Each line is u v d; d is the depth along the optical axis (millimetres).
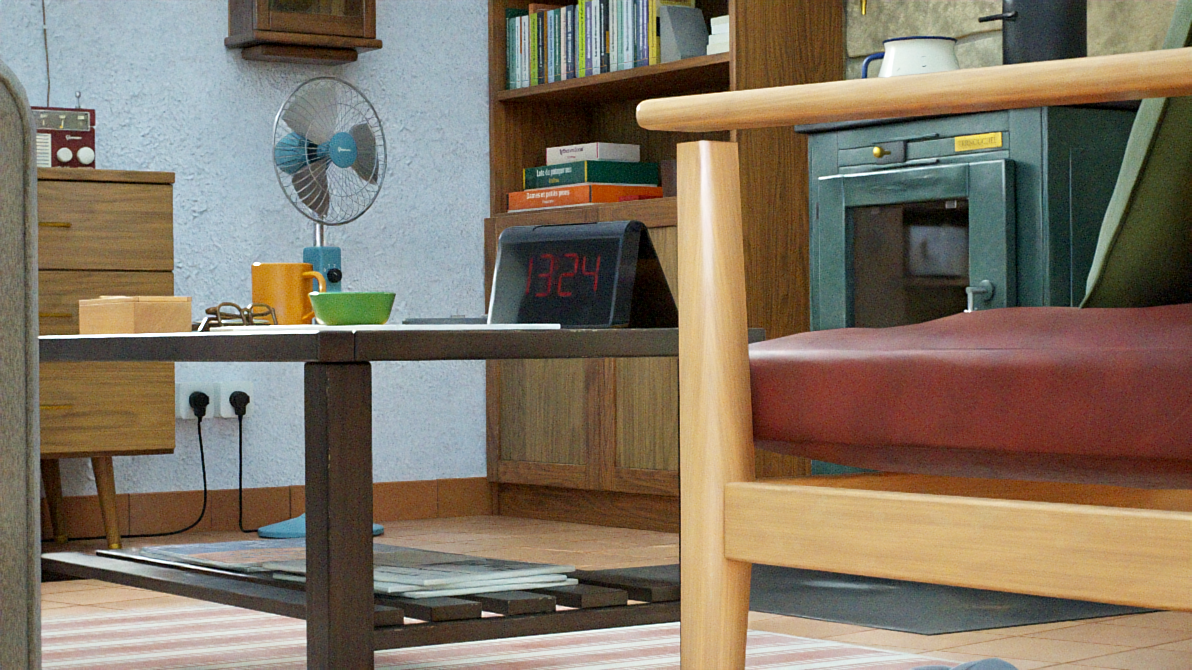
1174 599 1441
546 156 5697
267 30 5291
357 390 2244
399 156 5647
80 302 2961
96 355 2629
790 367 1800
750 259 4982
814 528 1721
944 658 3088
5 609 1334
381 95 5620
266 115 5445
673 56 5226
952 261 4429
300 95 5496
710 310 1815
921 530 1627
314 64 5501
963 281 4445
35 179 1369
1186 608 1434
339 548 2232
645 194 5544
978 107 1593
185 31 5331
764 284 5003
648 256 2498
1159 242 1661
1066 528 1515
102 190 4725
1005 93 1529
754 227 4989
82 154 4967
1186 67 1402
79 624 3536
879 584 4005
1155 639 3264
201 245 5349
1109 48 4517
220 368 5374
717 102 1778
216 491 5356
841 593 3867
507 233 2568
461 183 5746
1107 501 2069
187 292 5329
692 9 5288
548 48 5631
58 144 4959
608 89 5530
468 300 5755
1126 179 1678
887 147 4104
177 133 5318
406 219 5657
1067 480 1671
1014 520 1553
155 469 5281
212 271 5365
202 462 5277
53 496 5042
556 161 5667
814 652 3133
